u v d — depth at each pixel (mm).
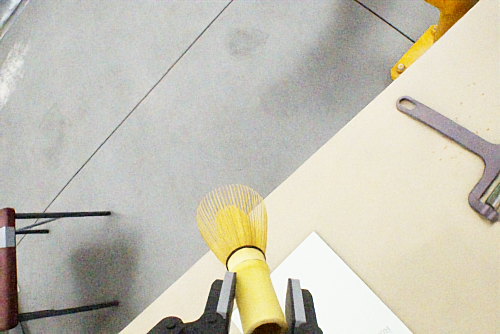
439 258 316
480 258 302
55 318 1514
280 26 1278
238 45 1344
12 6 2116
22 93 1934
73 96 1717
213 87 1360
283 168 1175
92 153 1585
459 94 332
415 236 328
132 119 1515
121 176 1484
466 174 318
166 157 1400
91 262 1473
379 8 1129
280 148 1193
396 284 328
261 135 1233
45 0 2018
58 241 1584
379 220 345
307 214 376
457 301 303
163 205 1364
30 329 1575
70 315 1477
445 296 308
